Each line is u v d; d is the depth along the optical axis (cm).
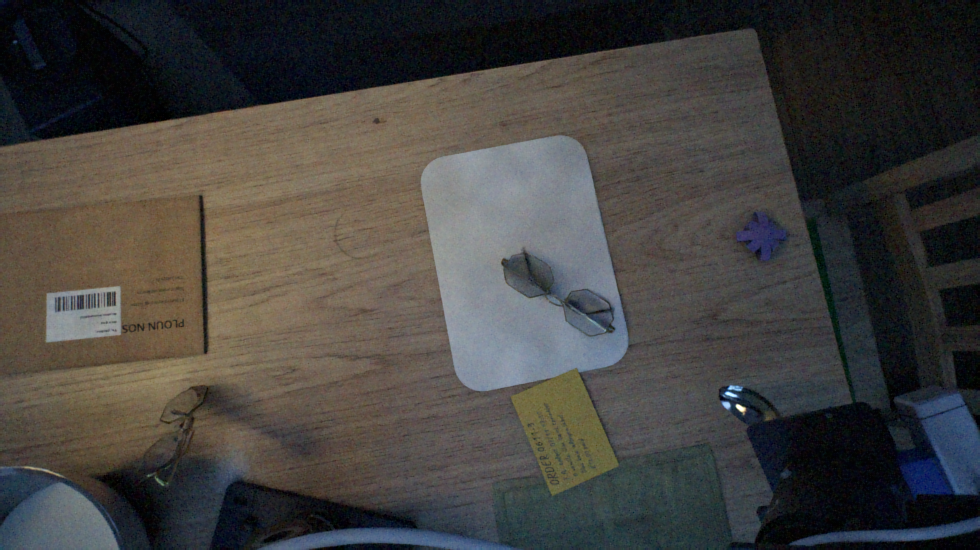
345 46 92.7
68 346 53.1
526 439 52.8
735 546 26.3
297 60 94.6
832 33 140.3
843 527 23.4
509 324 54.1
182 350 53.2
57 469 51.9
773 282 55.1
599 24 99.8
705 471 52.4
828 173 135.1
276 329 54.0
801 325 54.6
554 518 51.7
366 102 57.4
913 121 137.2
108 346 53.2
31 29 106.3
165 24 138.8
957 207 68.0
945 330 71.4
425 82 57.8
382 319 54.2
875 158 135.7
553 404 52.9
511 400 53.3
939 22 141.0
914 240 73.9
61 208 55.0
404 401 53.1
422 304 54.5
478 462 52.4
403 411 53.0
